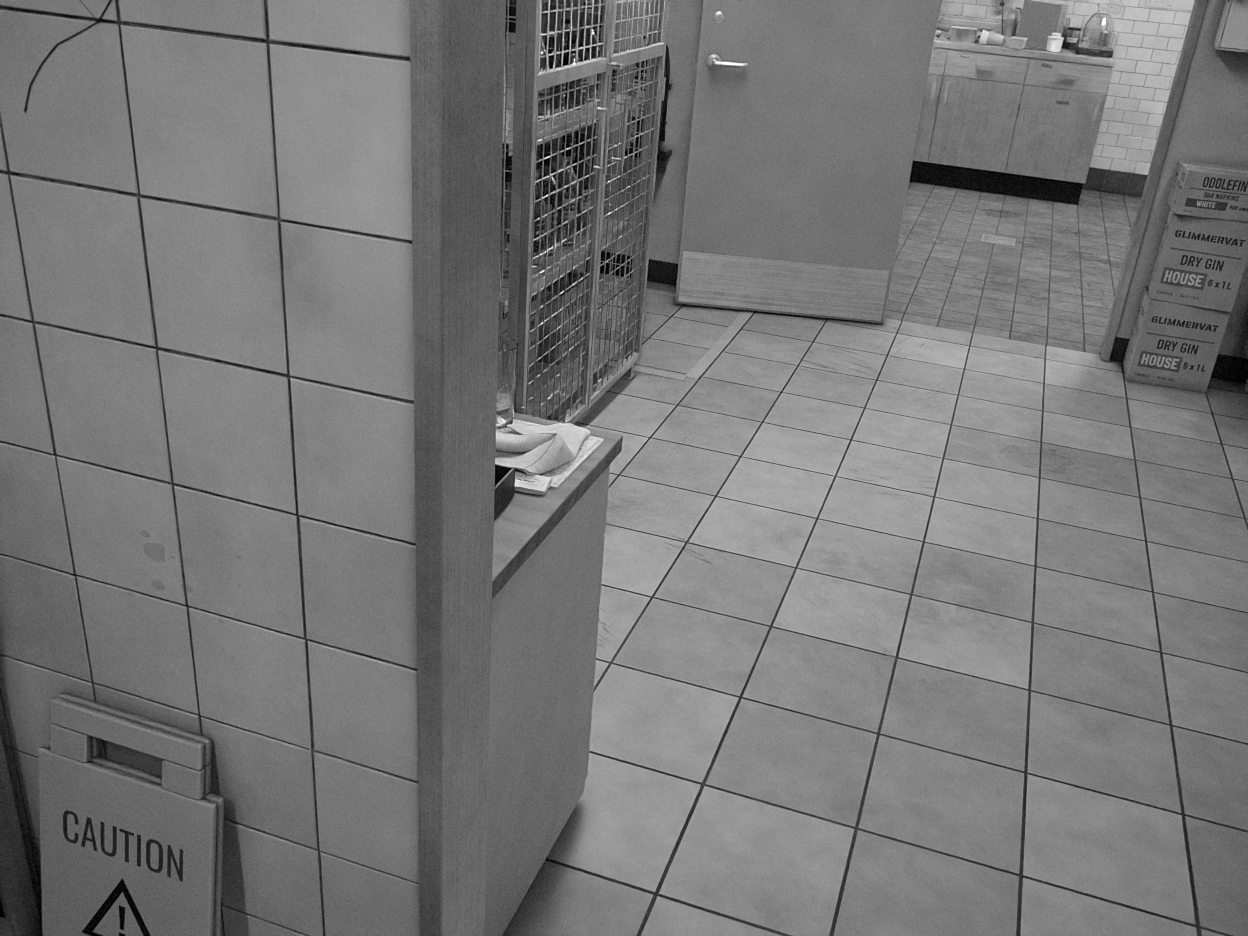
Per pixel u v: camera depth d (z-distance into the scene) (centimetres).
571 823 211.5
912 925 195.9
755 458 360.0
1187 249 425.0
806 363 440.6
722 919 194.0
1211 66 418.1
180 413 119.0
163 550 127.8
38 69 107.6
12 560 136.7
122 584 132.2
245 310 111.1
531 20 268.3
